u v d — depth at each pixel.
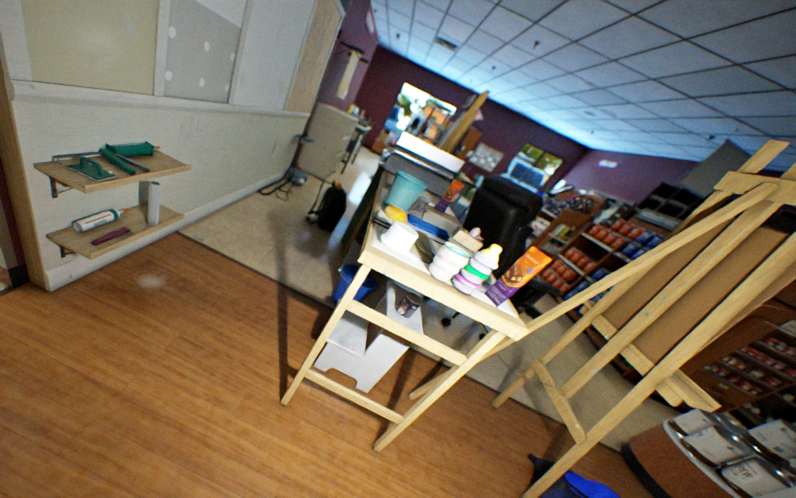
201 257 1.965
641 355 1.117
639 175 7.376
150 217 1.485
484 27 4.906
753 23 2.484
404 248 0.926
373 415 1.487
